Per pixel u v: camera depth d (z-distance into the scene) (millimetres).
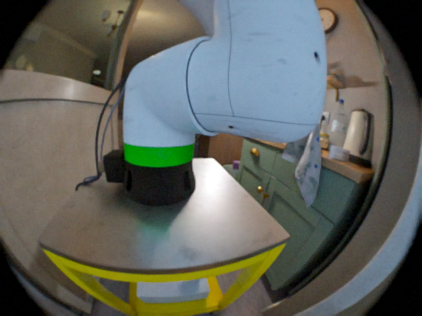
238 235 151
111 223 136
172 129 177
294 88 71
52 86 177
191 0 161
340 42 282
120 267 84
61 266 63
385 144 111
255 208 211
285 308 211
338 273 122
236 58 79
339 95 447
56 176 266
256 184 738
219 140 1324
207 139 1453
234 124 119
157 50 2452
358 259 89
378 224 76
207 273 119
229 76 88
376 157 254
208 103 112
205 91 106
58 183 274
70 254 66
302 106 77
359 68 244
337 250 210
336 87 439
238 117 108
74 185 369
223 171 373
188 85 111
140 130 167
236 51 77
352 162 290
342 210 217
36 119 153
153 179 188
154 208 187
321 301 111
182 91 111
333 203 254
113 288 344
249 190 816
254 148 767
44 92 151
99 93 471
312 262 315
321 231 271
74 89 292
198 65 99
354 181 197
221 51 85
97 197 178
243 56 75
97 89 445
